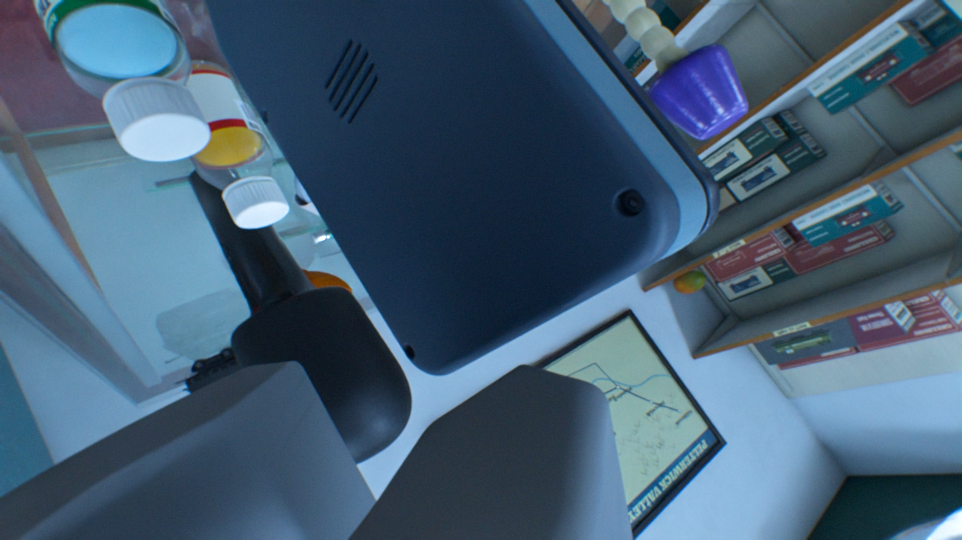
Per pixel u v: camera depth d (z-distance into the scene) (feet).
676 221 0.263
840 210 4.971
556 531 0.172
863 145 5.233
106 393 3.897
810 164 5.494
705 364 6.714
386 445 0.967
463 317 0.363
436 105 0.323
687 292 6.513
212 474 0.289
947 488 5.658
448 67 0.308
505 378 0.285
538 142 0.281
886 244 5.423
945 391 5.583
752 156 5.414
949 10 3.860
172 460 0.270
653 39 0.873
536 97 0.274
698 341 6.858
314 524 0.360
